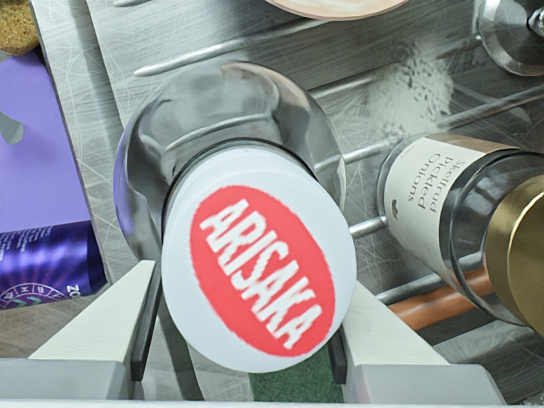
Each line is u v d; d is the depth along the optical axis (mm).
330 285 74
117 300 90
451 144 249
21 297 369
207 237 73
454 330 297
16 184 421
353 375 73
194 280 72
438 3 312
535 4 309
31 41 394
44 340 428
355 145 300
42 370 71
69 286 373
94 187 277
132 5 293
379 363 76
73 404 53
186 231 73
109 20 291
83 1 289
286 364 73
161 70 290
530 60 306
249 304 72
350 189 297
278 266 73
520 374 292
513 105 310
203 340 72
